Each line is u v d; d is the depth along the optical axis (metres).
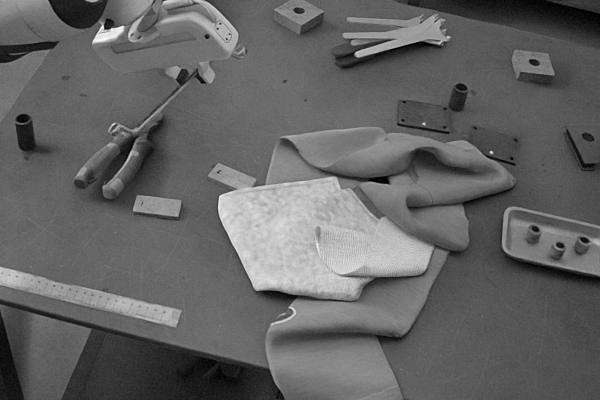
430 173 1.262
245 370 1.800
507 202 1.267
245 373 1.795
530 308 1.138
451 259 1.181
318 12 1.501
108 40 1.111
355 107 1.372
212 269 1.126
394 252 1.144
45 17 0.924
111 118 1.296
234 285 1.113
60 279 1.087
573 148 1.362
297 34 1.485
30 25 0.939
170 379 1.765
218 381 1.775
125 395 1.727
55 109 1.297
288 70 1.416
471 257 1.188
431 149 1.243
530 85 1.463
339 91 1.394
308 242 1.131
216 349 1.045
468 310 1.126
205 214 1.188
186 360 1.770
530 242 1.215
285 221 1.157
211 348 1.045
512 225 1.233
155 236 1.152
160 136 1.281
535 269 1.185
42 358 1.988
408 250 1.156
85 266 1.106
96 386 1.732
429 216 1.193
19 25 0.942
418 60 1.473
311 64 1.433
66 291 1.074
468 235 1.214
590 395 1.054
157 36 1.083
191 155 1.261
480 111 1.400
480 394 1.040
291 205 1.171
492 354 1.082
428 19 1.518
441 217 1.192
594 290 1.171
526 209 1.233
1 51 0.980
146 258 1.126
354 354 1.055
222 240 1.161
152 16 1.099
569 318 1.133
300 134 1.316
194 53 1.093
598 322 1.134
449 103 1.392
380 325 1.065
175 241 1.150
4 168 1.204
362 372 1.038
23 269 1.090
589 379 1.070
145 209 1.174
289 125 1.327
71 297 1.069
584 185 1.310
